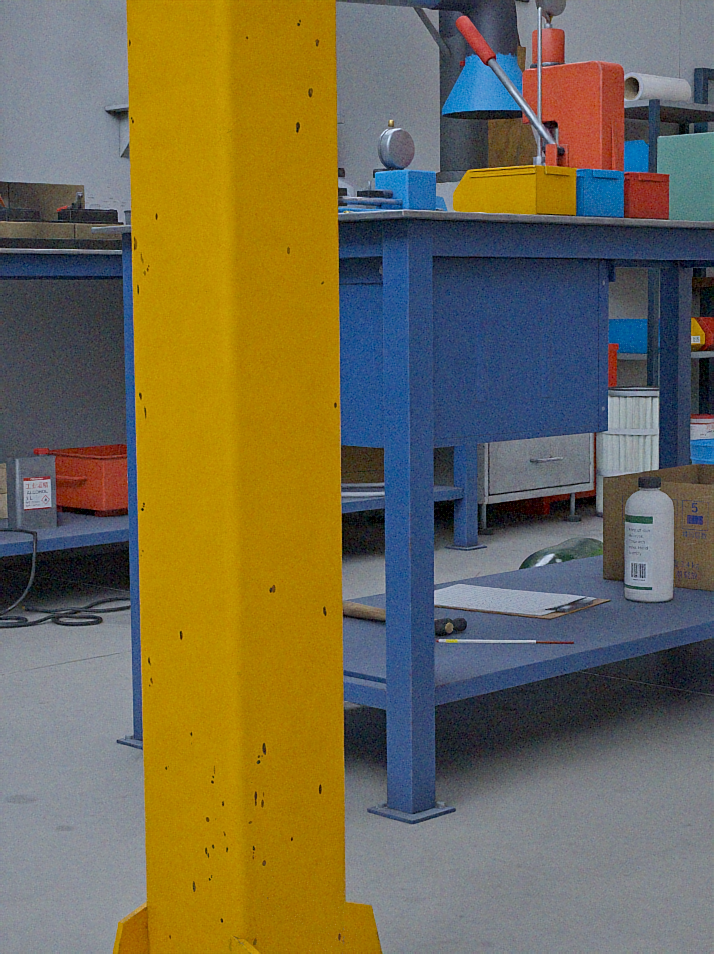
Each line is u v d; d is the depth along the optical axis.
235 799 1.692
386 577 2.533
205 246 1.655
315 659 1.747
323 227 1.717
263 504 1.686
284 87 1.670
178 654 1.731
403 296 2.467
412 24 5.976
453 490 5.180
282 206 1.678
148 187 1.707
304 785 1.747
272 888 1.726
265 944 1.724
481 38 3.280
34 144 4.959
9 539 4.183
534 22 6.413
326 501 1.743
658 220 2.804
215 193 1.639
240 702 1.683
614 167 3.222
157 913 1.787
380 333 2.581
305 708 1.742
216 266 1.646
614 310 6.851
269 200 1.666
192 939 1.750
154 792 1.775
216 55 1.624
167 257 1.695
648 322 6.431
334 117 1.718
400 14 5.933
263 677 1.700
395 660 2.534
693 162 3.558
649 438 5.840
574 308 2.798
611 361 6.238
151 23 1.685
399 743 2.541
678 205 3.592
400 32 5.939
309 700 1.745
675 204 3.597
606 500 3.491
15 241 4.190
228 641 1.678
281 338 1.688
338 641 1.767
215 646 1.690
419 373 2.486
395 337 2.484
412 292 2.466
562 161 3.189
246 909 1.705
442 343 2.589
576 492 6.147
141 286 1.727
